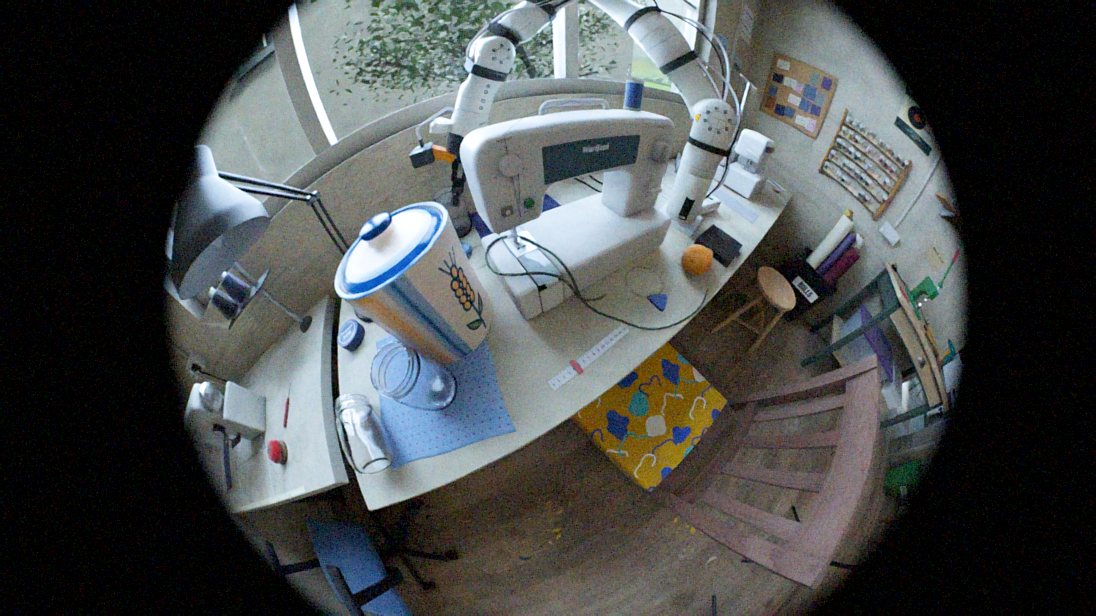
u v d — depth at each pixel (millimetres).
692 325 1181
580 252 340
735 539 129
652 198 392
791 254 1115
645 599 309
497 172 196
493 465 777
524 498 692
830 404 187
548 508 665
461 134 302
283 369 261
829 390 209
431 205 243
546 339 346
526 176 219
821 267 787
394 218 223
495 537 559
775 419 312
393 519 512
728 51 457
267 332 283
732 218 573
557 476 758
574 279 346
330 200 303
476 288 306
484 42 171
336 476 171
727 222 555
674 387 567
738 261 452
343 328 318
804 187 796
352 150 298
